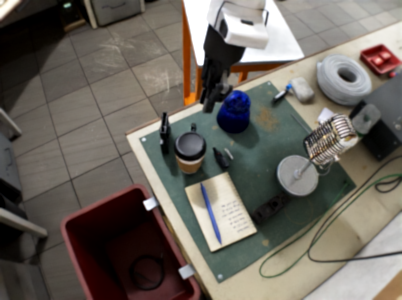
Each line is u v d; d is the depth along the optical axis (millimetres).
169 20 2288
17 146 1638
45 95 1854
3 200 1311
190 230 547
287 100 725
